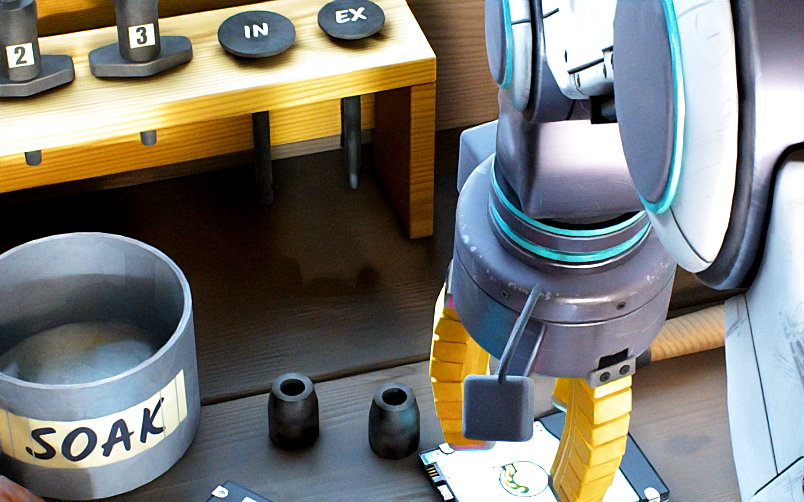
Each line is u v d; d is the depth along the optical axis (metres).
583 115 0.685
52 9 1.063
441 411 0.856
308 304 1.037
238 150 1.087
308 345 1.013
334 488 0.937
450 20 1.103
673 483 0.940
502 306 0.755
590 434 0.796
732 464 0.950
